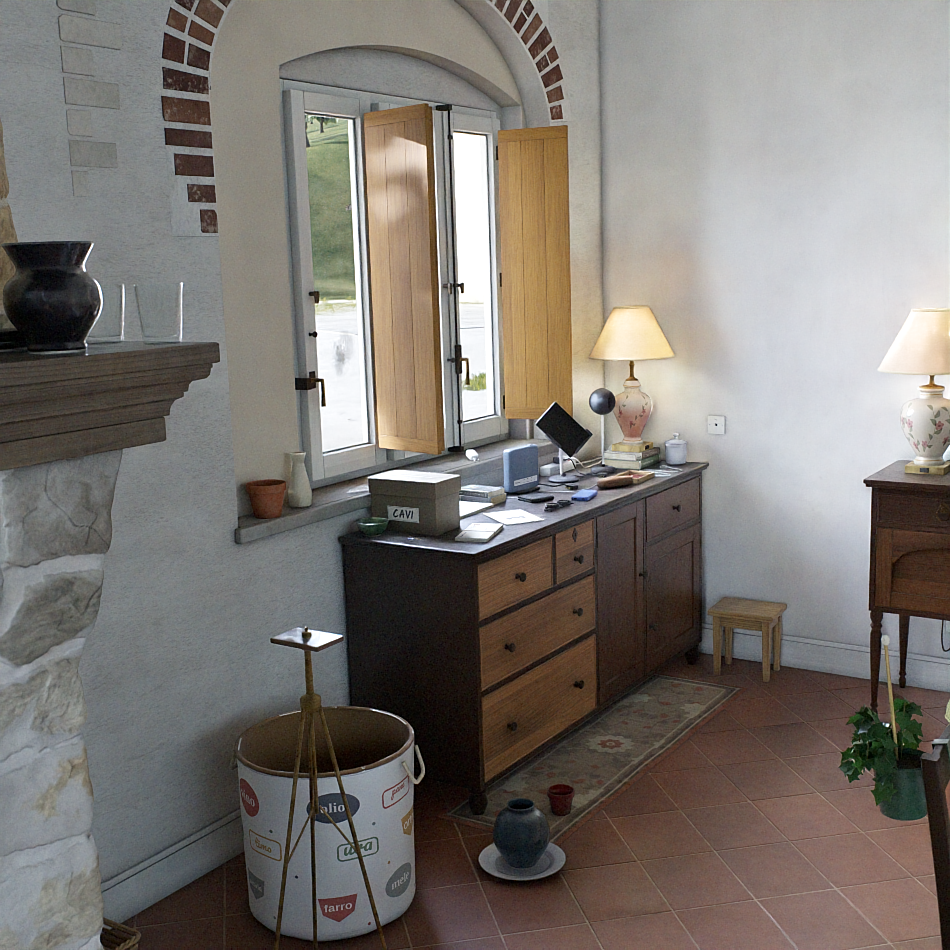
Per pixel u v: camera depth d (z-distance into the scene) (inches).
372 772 129.39
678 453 210.00
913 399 185.57
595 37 214.22
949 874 86.95
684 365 216.79
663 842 151.70
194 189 138.81
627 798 164.33
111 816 135.41
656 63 210.53
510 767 164.48
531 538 164.85
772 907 135.85
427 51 181.65
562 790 161.37
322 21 161.99
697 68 206.64
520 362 206.37
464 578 154.31
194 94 138.00
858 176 194.86
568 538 173.52
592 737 184.97
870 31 190.29
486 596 156.38
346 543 163.47
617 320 205.79
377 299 176.29
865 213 195.20
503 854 144.63
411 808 136.62
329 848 129.09
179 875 143.94
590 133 215.14
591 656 182.05
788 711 193.59
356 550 163.60
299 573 158.80
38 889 77.31
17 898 76.22
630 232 218.40
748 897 138.08
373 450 181.27
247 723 152.61
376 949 130.02
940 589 179.34
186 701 143.66
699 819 157.58
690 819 157.66
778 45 198.50
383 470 186.37
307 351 167.50
